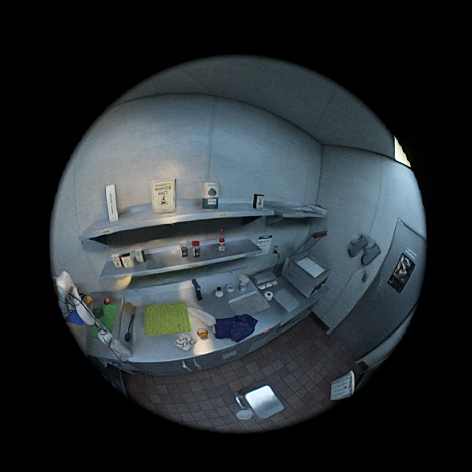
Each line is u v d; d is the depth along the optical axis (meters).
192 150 0.738
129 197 0.670
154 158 0.639
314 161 1.269
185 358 0.619
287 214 1.041
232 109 0.659
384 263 0.794
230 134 0.783
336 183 1.237
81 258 0.540
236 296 1.222
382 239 0.795
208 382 0.900
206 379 0.936
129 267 0.715
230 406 0.597
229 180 0.977
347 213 1.200
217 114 0.647
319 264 1.544
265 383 0.917
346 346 1.102
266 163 1.037
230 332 0.772
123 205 0.666
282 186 1.232
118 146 0.432
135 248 0.772
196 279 1.246
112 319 0.646
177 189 0.830
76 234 0.454
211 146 0.780
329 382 0.674
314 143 1.137
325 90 0.208
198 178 0.863
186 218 0.676
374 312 0.830
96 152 0.325
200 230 1.063
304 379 0.870
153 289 1.059
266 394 0.502
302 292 1.403
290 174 1.206
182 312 0.970
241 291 1.287
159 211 0.656
